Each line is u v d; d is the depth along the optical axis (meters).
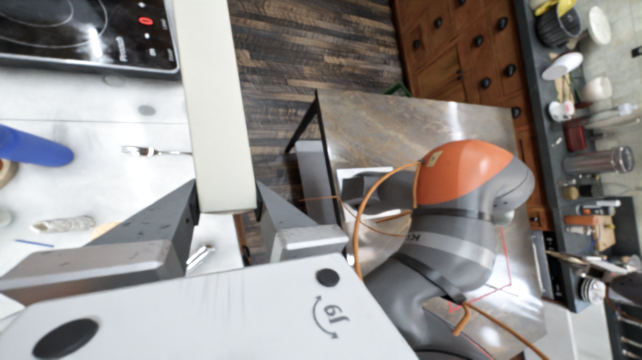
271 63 1.476
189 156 0.470
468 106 0.993
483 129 1.027
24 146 0.308
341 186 0.699
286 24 1.531
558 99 1.119
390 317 0.251
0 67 0.369
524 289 1.089
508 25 1.133
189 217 0.082
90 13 0.370
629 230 1.208
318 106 0.718
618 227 1.243
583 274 0.578
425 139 0.878
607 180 1.250
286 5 1.539
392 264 0.309
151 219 0.063
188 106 0.091
